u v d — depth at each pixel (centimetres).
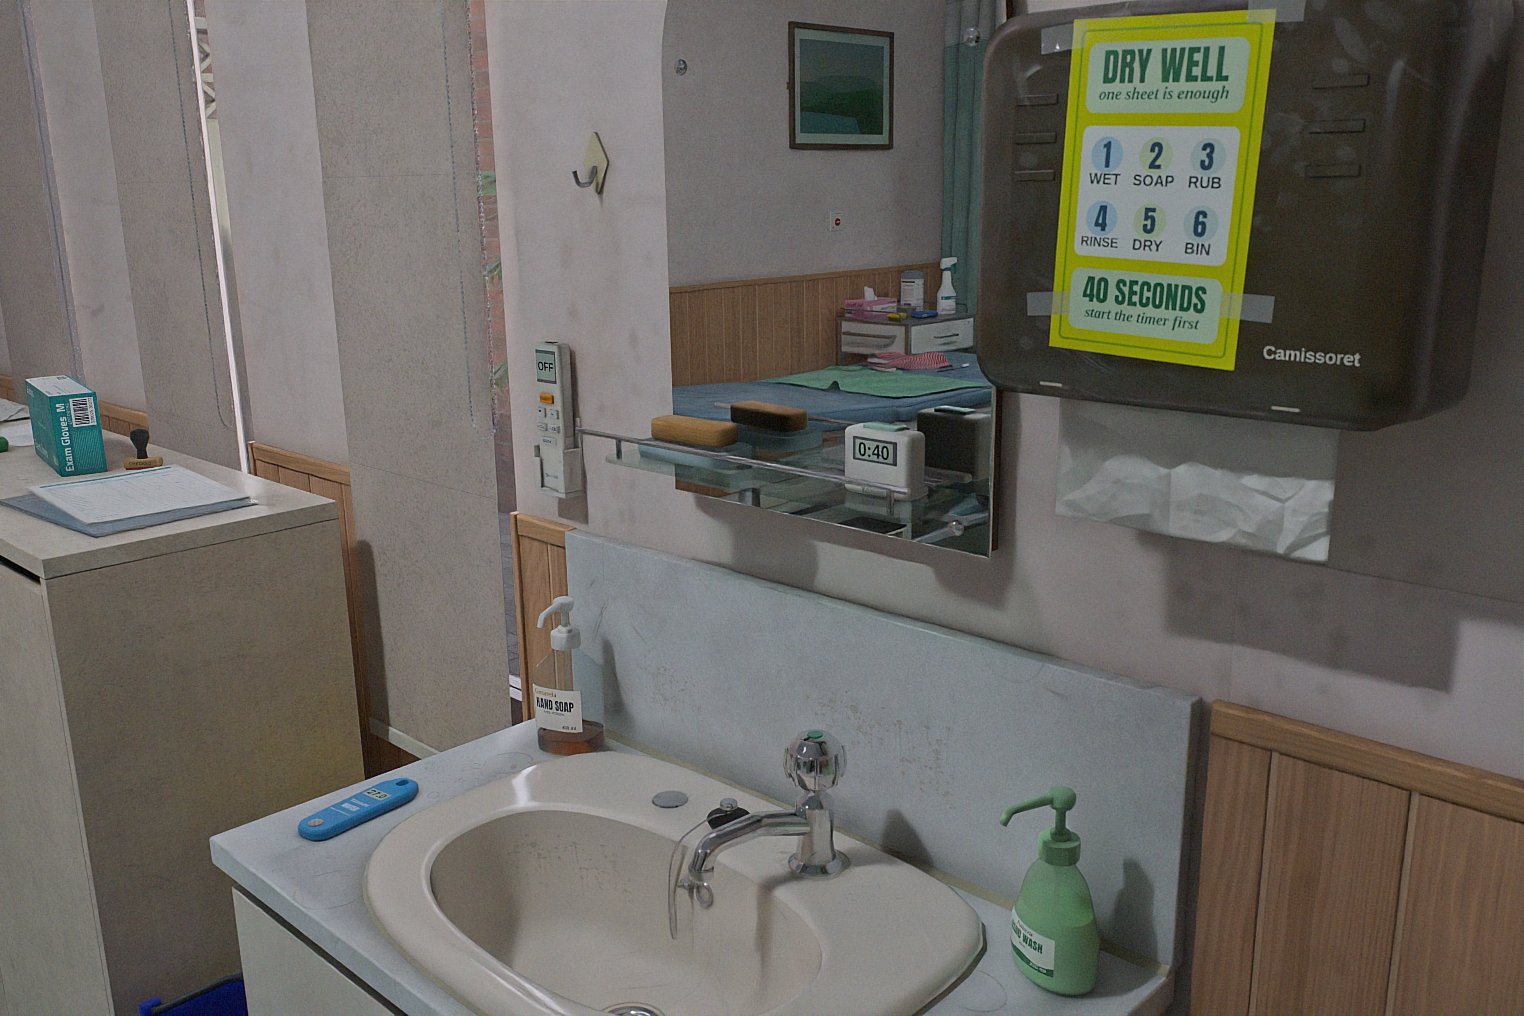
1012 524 112.3
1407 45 72.5
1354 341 77.4
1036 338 92.4
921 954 107.7
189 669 168.7
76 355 290.0
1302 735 96.5
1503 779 87.7
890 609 123.9
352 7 163.7
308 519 177.3
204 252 206.4
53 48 239.8
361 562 189.8
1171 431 91.7
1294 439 85.7
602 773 141.8
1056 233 89.7
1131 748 105.7
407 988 107.4
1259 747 99.4
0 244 273.2
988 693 114.8
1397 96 73.3
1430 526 88.5
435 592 176.6
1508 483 84.7
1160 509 93.4
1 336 292.6
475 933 130.3
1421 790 91.2
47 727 165.1
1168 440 91.9
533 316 154.0
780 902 117.2
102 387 255.4
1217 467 89.8
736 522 136.4
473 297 157.4
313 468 197.6
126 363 244.5
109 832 164.7
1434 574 88.9
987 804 117.3
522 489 162.4
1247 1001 104.3
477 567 168.1
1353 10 74.1
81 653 158.6
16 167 258.1
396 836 128.6
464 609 172.2
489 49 150.1
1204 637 101.8
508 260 155.3
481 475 163.7
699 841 116.0
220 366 210.5
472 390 161.4
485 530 165.2
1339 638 94.2
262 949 132.1
